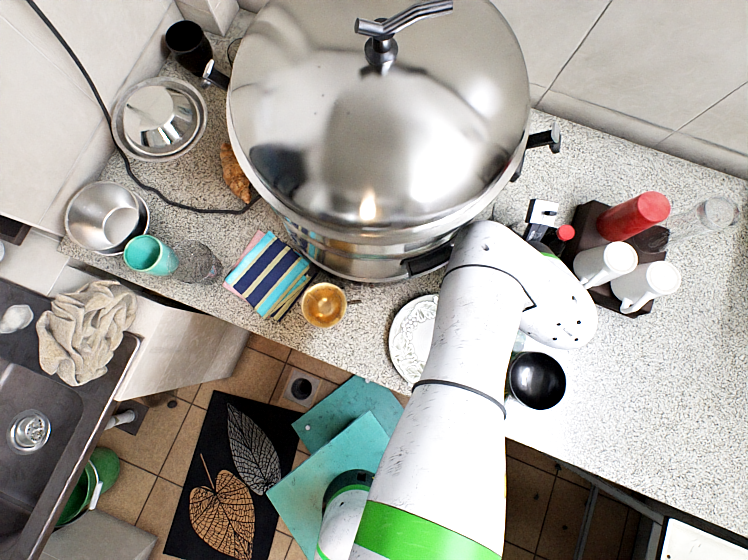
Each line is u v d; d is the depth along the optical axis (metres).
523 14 0.744
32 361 0.879
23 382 1.014
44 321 0.785
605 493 1.494
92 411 0.856
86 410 0.857
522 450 1.527
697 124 0.826
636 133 0.911
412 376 0.803
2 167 0.714
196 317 1.079
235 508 1.484
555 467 1.505
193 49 0.878
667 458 0.790
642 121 0.872
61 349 0.776
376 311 0.854
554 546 1.457
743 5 0.598
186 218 0.900
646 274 0.721
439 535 0.291
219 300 0.860
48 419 0.995
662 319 0.848
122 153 0.899
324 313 0.817
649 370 0.825
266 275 0.862
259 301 0.850
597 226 0.835
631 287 0.758
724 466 0.786
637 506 0.894
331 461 0.856
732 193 0.908
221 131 0.946
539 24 0.750
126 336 0.890
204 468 1.514
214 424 1.547
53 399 1.005
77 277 0.923
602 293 0.808
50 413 0.998
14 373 1.019
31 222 0.807
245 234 0.891
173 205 0.900
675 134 0.872
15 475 0.968
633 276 0.752
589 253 0.777
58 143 0.799
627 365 0.828
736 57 0.672
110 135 0.915
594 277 0.751
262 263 0.868
